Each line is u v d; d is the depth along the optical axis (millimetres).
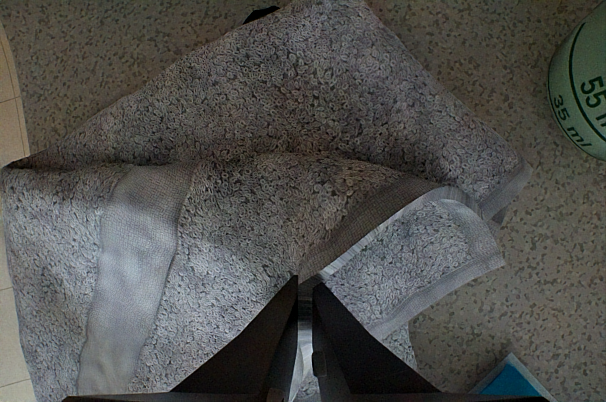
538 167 159
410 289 141
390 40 134
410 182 110
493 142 142
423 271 140
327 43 128
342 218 104
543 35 160
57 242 143
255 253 128
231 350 81
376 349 82
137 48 176
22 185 143
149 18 176
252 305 135
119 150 145
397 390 69
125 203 129
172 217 126
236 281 133
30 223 145
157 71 175
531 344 158
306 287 105
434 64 164
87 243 138
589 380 156
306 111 129
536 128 160
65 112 179
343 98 129
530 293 159
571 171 158
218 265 132
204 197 121
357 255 134
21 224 148
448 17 164
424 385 70
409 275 140
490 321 160
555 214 158
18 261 156
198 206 123
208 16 173
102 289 147
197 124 135
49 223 140
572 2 159
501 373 151
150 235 130
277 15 128
